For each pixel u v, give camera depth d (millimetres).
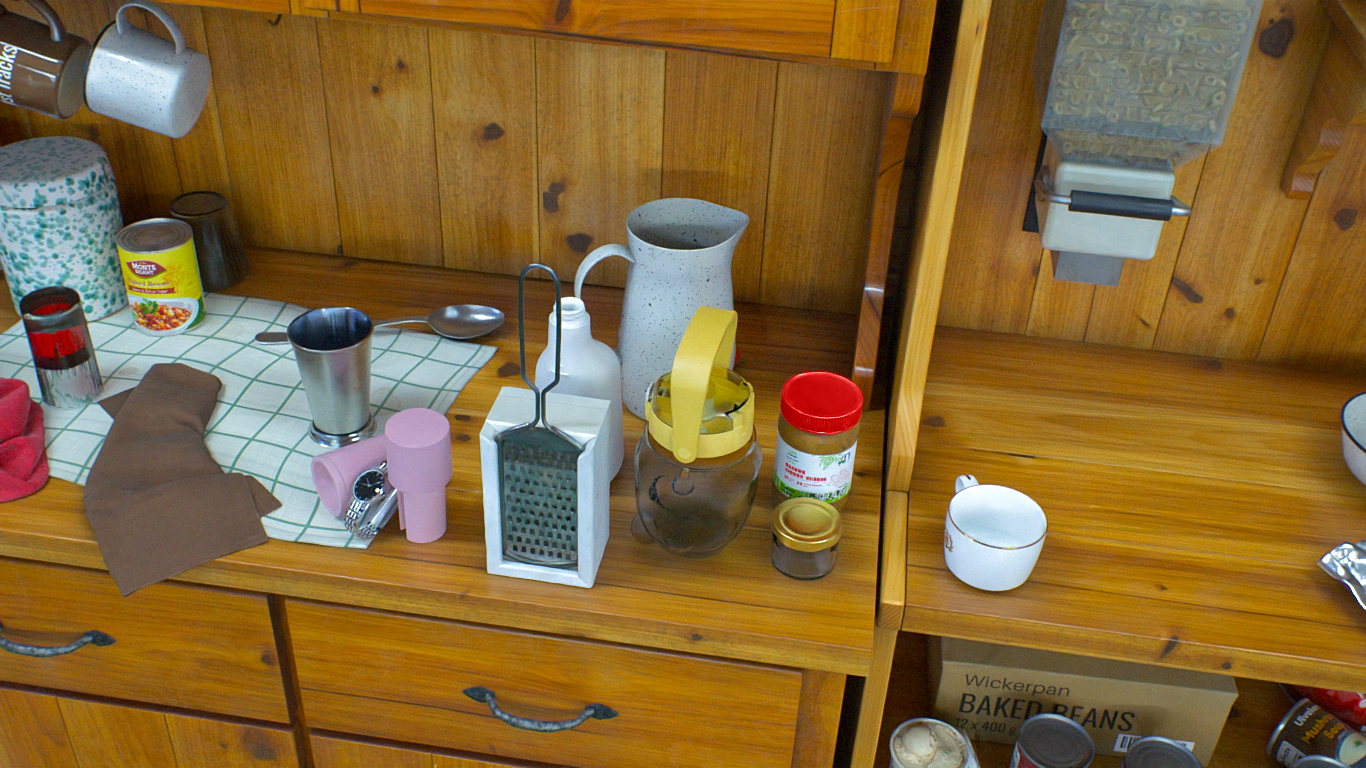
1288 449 1369
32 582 1251
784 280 1533
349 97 1487
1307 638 1150
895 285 1534
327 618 1218
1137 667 1450
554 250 1557
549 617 1154
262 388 1383
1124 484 1312
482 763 1300
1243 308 1467
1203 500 1296
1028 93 1369
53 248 1407
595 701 1226
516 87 1450
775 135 1436
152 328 1445
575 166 1493
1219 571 1215
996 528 1228
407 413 1163
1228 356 1502
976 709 1483
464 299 1540
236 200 1585
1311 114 1313
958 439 1360
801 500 1201
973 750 1466
